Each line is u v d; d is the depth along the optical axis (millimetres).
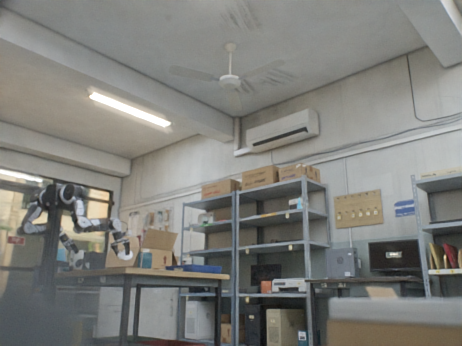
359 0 3348
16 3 3435
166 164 6500
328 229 4185
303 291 3805
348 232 4068
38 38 3659
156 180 6594
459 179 3177
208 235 5461
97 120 5696
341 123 4408
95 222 2276
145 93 4466
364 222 3960
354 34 3778
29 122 5792
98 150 6811
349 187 4171
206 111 5157
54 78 4612
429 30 3246
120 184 7311
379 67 4239
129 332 4399
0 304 99
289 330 3951
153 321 4650
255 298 4685
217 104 5179
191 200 5863
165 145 6599
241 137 5441
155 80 4613
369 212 3927
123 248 2990
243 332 4436
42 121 5753
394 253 3550
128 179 7200
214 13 3524
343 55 4105
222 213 5370
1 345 97
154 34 3816
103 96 4924
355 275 3660
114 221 2379
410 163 3791
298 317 4080
